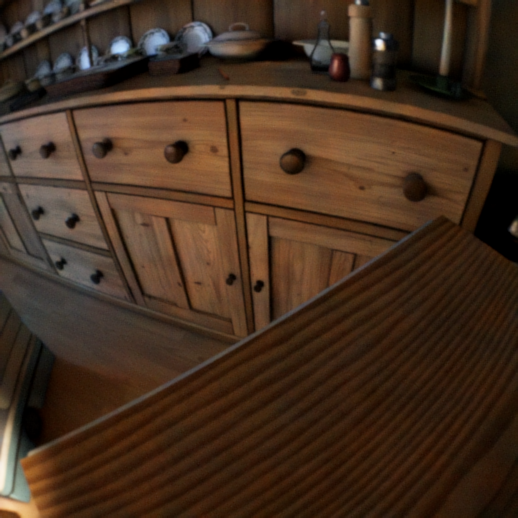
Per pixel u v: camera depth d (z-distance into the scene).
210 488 0.266
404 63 0.804
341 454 0.289
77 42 1.033
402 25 0.720
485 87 0.769
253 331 1.185
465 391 0.323
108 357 1.256
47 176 1.015
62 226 1.189
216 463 0.286
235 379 0.357
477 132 0.487
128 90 0.667
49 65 1.127
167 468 0.280
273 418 0.322
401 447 0.287
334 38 0.825
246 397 0.341
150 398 0.338
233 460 0.289
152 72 0.751
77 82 0.744
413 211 0.681
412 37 0.736
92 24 0.960
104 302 1.473
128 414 0.322
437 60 0.754
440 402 0.318
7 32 1.017
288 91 0.572
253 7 0.819
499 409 0.297
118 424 0.312
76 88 0.760
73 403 1.088
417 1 0.645
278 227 0.841
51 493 0.237
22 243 1.460
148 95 0.661
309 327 0.405
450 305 0.418
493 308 0.407
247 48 0.754
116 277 1.282
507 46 0.634
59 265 1.331
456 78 0.767
